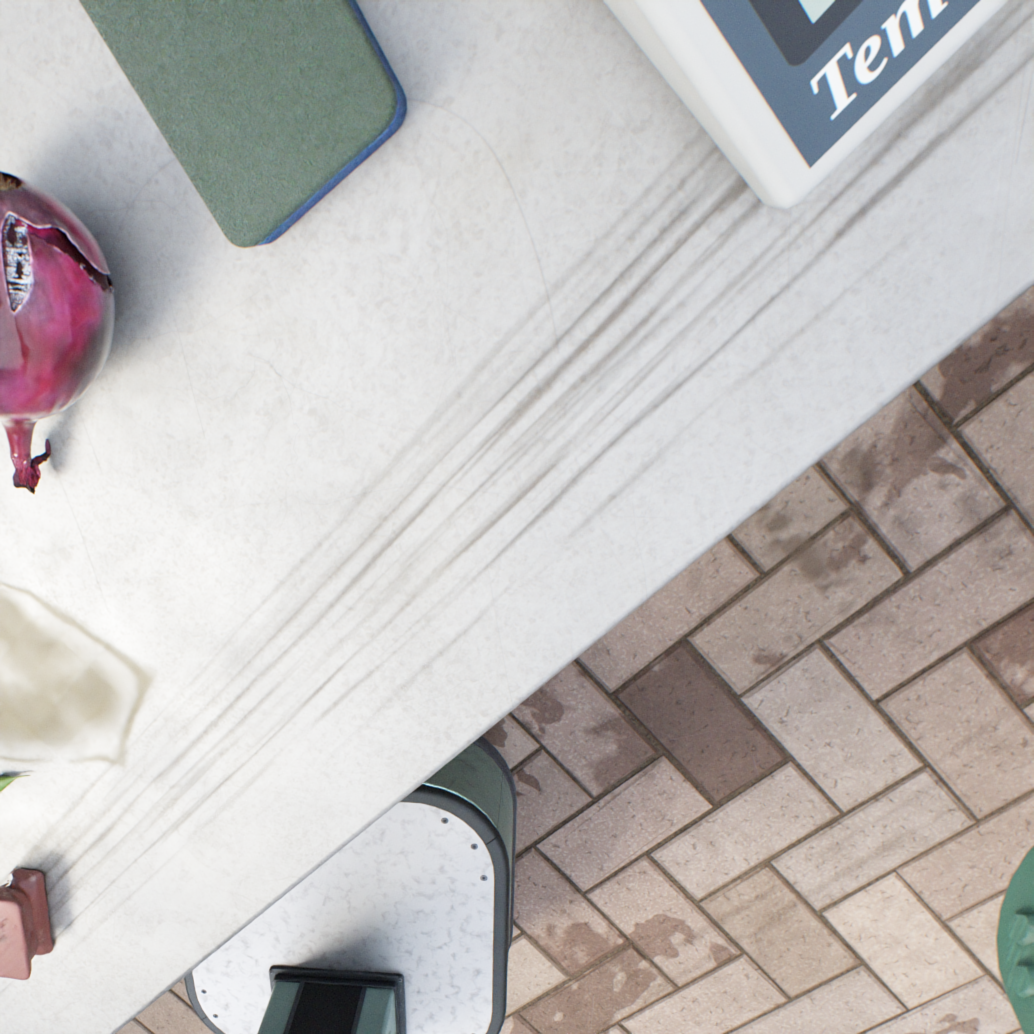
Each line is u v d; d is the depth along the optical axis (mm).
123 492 420
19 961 539
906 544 1151
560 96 319
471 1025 1346
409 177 339
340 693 445
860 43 261
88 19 338
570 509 382
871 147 308
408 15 317
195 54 310
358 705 446
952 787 1286
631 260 337
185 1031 1846
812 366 340
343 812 477
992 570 1145
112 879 533
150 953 554
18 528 440
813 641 1234
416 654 427
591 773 1391
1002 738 1239
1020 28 287
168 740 479
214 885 518
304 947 1343
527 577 399
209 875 516
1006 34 288
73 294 334
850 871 1376
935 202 311
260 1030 1281
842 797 1325
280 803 483
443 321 359
